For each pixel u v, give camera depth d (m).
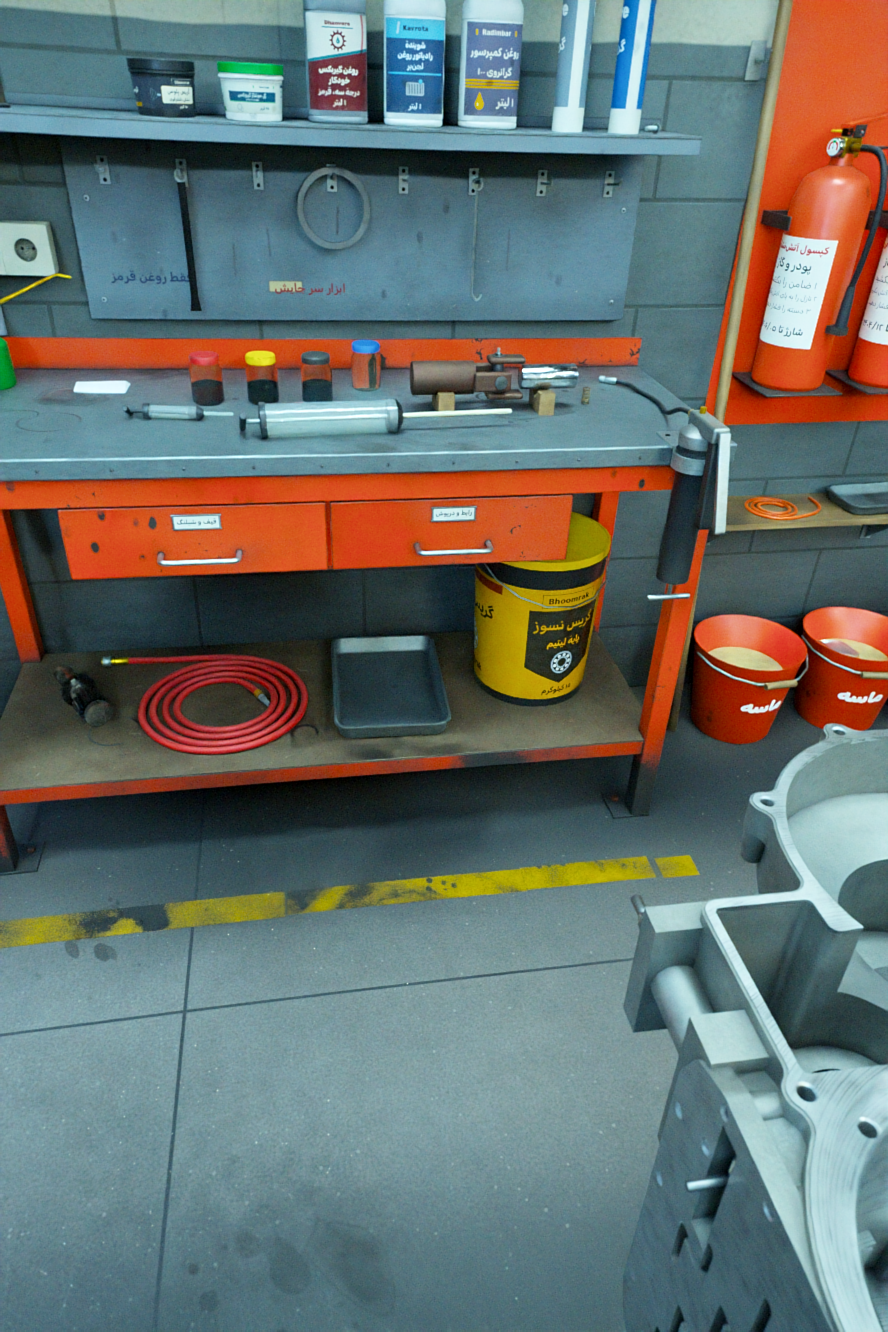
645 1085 1.519
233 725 1.924
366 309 1.840
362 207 1.740
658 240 1.891
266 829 1.997
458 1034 1.585
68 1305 1.233
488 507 1.594
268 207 1.715
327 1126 1.441
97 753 1.853
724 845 2.006
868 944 0.677
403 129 1.498
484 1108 1.475
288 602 2.207
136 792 1.810
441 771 2.186
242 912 1.797
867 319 1.964
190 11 1.570
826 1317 0.346
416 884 1.874
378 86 1.668
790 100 1.790
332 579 2.192
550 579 1.851
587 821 2.055
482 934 1.771
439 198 1.753
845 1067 0.542
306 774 1.856
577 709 2.042
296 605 2.215
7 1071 1.506
